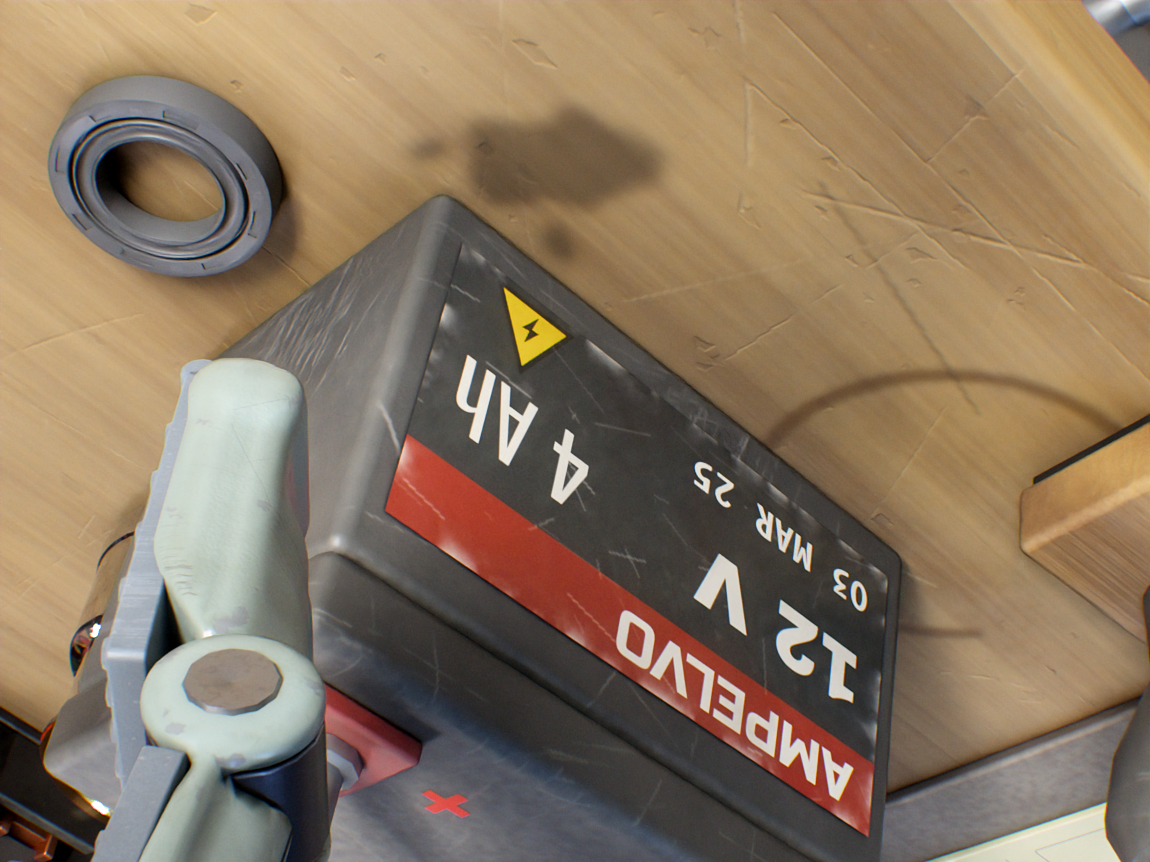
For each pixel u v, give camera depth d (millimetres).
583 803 255
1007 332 294
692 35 260
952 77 258
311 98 280
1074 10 269
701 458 305
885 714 313
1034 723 374
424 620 246
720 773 277
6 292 323
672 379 309
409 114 279
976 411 308
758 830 276
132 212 298
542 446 278
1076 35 265
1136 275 280
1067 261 280
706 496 302
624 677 270
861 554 328
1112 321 288
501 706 249
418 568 250
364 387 264
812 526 320
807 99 266
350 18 267
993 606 347
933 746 385
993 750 383
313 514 251
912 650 361
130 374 335
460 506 260
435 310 274
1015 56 254
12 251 315
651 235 290
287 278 310
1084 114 260
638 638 276
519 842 265
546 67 269
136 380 336
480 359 276
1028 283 285
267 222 291
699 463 304
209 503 167
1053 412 306
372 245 296
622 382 298
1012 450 314
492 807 259
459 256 282
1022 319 291
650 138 276
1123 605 314
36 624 405
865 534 331
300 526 190
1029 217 275
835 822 291
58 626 404
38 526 376
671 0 256
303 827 149
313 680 148
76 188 291
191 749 141
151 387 337
